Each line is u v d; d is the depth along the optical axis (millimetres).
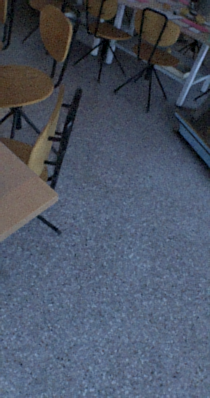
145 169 1824
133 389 1003
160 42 1827
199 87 2919
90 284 1247
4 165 597
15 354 982
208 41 1685
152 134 2096
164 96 2476
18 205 543
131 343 1121
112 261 1349
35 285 1179
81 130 1917
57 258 1287
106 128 2001
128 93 2414
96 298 1213
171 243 1503
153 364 1084
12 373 936
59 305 1151
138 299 1257
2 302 1094
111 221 1497
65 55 1105
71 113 680
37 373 959
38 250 1287
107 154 1824
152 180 1775
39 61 2438
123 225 1500
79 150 1783
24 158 1060
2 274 1169
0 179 571
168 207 1663
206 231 1620
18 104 1160
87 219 1467
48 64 2435
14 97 1181
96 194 1588
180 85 2815
